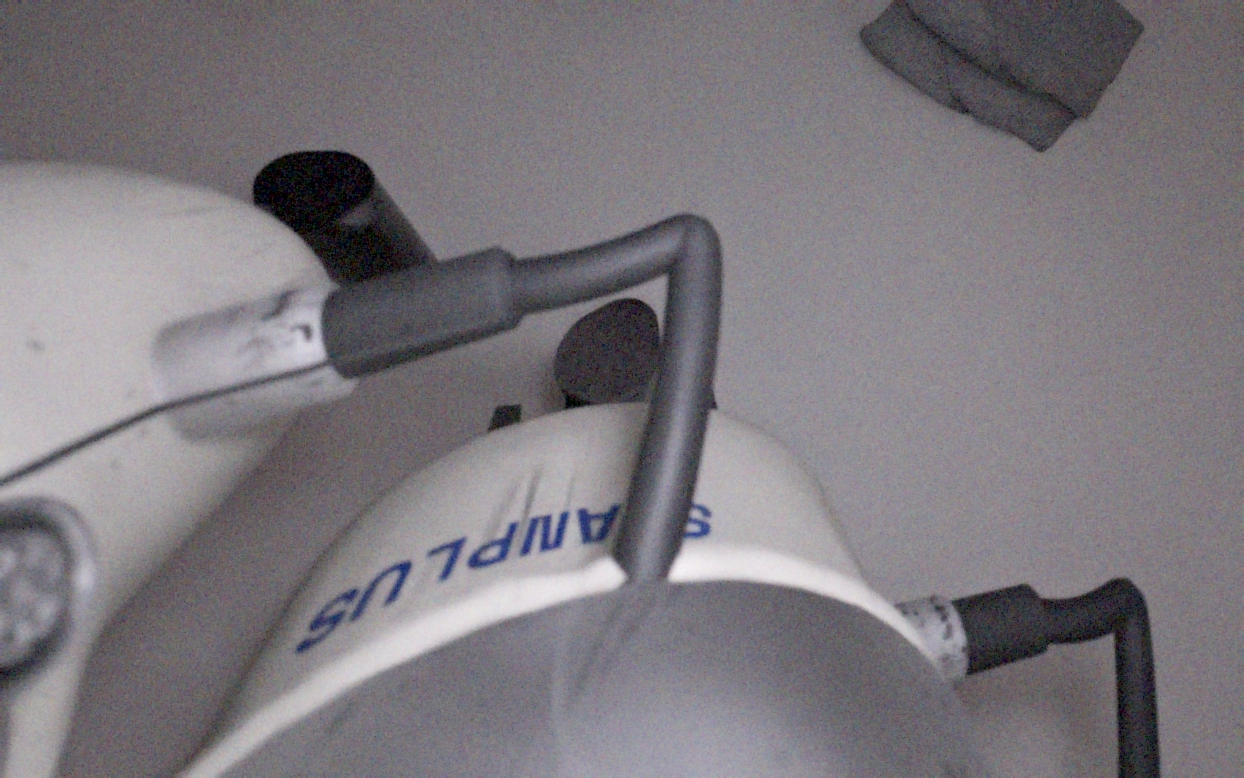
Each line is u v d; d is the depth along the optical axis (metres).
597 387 0.144
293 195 0.152
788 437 0.223
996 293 0.275
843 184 0.289
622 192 0.262
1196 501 0.244
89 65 0.241
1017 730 0.192
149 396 0.052
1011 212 0.302
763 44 0.326
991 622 0.093
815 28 0.342
